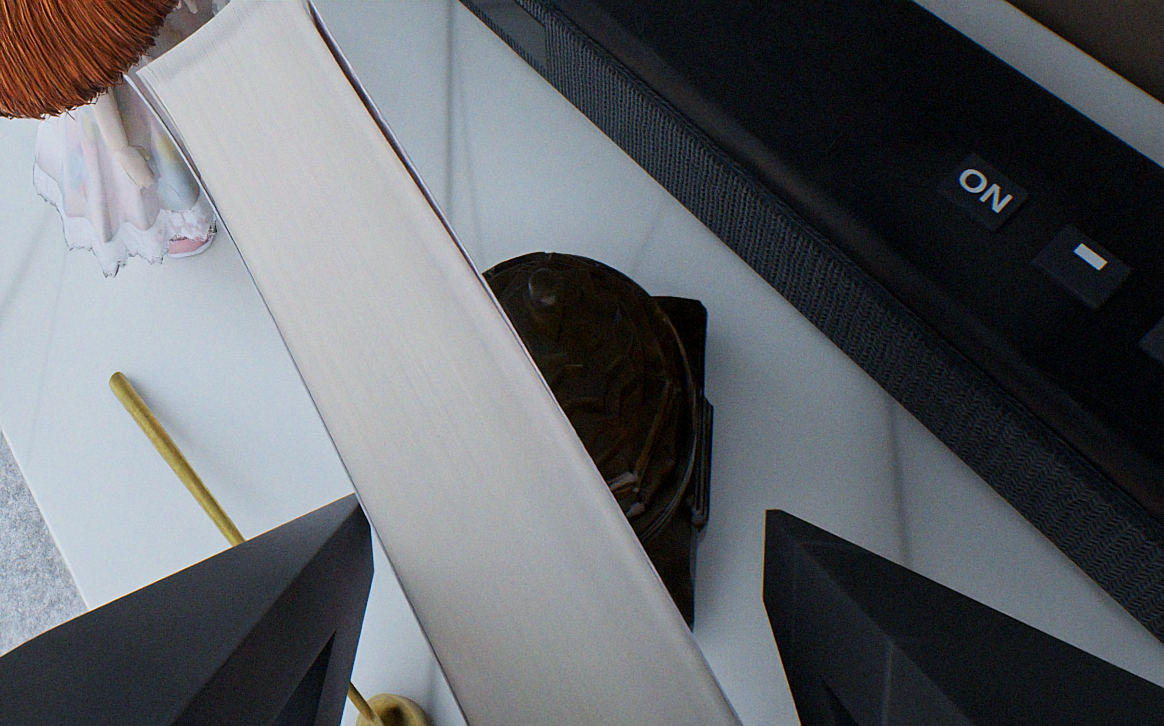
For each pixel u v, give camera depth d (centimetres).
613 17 43.7
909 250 36.1
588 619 11.4
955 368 35.0
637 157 45.8
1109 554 33.5
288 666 10.9
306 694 12.0
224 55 15.1
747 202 40.2
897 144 37.5
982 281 34.9
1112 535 32.8
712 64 41.3
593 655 11.3
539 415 12.2
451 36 53.6
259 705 10.1
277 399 50.1
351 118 14.1
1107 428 32.2
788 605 11.5
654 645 11.1
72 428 53.9
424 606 12.0
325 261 13.7
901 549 38.3
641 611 11.3
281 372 50.5
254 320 52.1
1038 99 36.3
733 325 43.3
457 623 11.8
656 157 44.4
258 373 50.9
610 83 44.2
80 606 128.4
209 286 53.8
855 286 37.2
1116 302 33.3
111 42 36.3
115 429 52.9
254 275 13.9
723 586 40.1
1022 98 36.5
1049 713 7.5
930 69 38.0
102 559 50.6
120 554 50.3
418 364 12.9
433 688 42.8
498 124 50.8
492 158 50.2
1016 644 8.5
